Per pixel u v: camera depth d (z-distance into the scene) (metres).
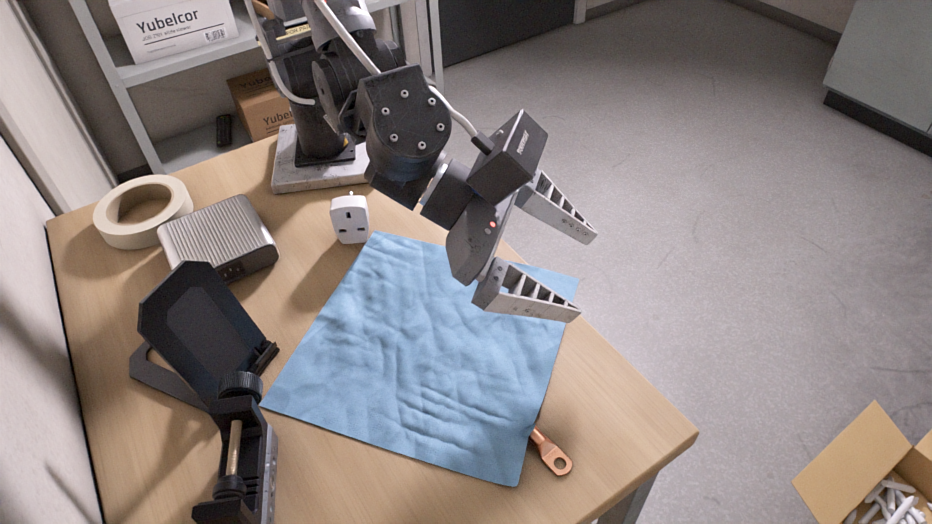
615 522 0.634
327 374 0.564
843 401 1.386
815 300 1.605
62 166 1.073
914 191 1.903
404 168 0.446
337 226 0.671
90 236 0.720
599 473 0.485
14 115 0.866
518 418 0.518
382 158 0.444
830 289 1.630
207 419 0.535
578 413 0.525
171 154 2.005
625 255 1.757
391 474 0.492
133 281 0.662
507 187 0.456
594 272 1.715
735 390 1.423
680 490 1.259
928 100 1.897
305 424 0.528
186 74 1.990
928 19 1.800
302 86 0.702
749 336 1.532
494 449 0.501
